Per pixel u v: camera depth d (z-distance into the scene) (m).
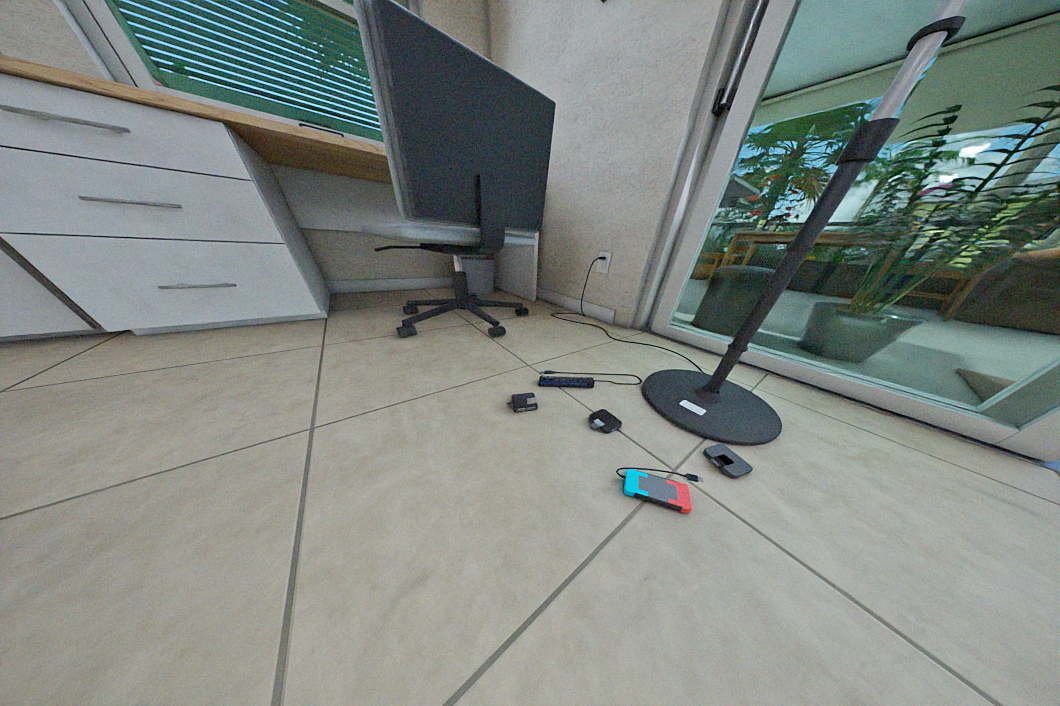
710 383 0.559
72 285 0.580
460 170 0.572
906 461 0.453
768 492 0.374
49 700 0.177
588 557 0.281
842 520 0.341
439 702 0.187
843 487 0.391
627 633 0.227
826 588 0.269
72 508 0.292
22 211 0.508
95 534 0.270
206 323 0.784
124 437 0.389
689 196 0.828
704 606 0.248
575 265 1.218
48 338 0.666
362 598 0.237
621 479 0.378
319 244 1.211
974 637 0.240
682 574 0.272
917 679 0.213
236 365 0.604
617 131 0.857
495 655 0.210
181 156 0.583
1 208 0.495
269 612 0.225
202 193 0.624
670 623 0.235
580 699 0.193
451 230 0.680
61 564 0.245
